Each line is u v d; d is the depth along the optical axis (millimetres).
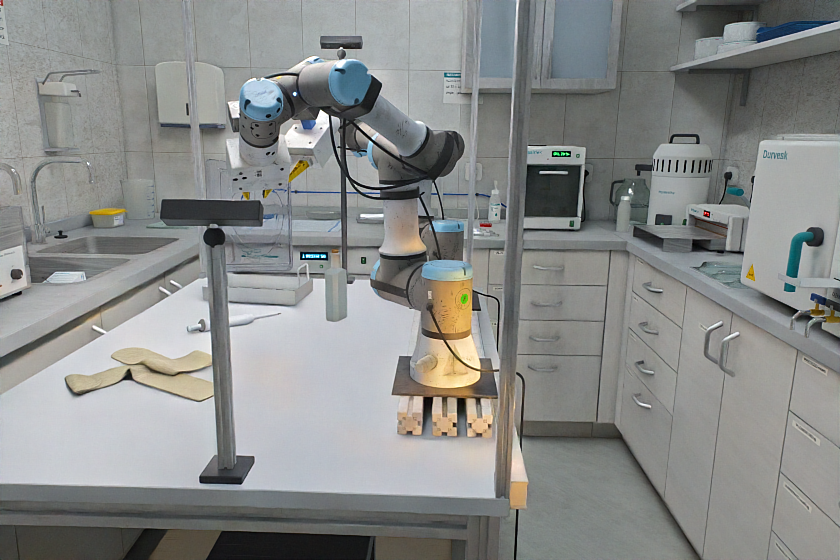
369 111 924
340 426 1046
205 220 806
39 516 898
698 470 1910
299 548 1321
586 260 2577
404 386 1095
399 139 1005
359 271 2613
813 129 2376
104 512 903
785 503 1464
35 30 2402
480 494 856
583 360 2674
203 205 807
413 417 1012
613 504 2315
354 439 1003
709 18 2924
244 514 894
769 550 1529
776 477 1500
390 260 1158
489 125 3047
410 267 1150
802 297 1419
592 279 2595
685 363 2009
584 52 2668
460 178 3107
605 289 2603
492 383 1113
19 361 1371
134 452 959
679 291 2063
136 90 3041
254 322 1605
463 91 2917
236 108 1084
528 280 2600
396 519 884
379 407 1120
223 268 837
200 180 2015
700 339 1904
